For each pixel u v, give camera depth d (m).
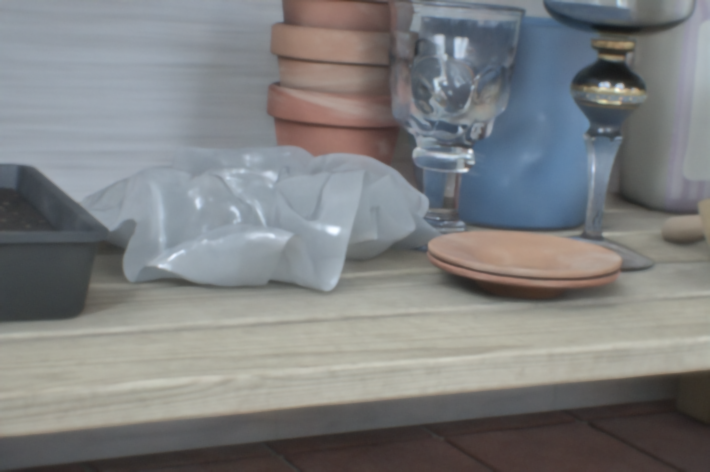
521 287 0.780
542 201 0.986
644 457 1.220
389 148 0.967
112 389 0.585
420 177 1.027
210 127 1.130
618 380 1.362
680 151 1.106
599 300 0.807
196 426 1.157
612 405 1.362
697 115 1.102
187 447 1.157
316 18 0.933
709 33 1.093
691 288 0.850
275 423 1.192
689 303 0.809
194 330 0.676
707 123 1.106
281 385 0.622
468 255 0.806
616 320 0.756
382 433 1.231
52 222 0.754
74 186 1.087
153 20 1.090
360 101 0.933
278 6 1.136
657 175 1.117
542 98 0.959
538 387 1.318
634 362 0.716
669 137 1.106
